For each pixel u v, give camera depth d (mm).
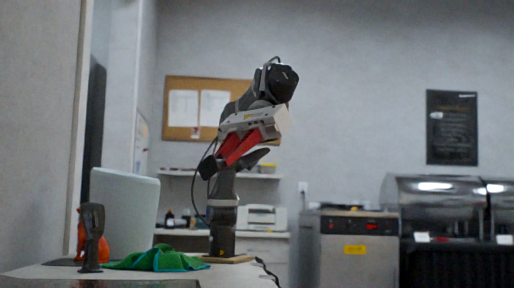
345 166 3858
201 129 3781
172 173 3550
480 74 4031
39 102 1387
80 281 869
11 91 1198
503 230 3776
